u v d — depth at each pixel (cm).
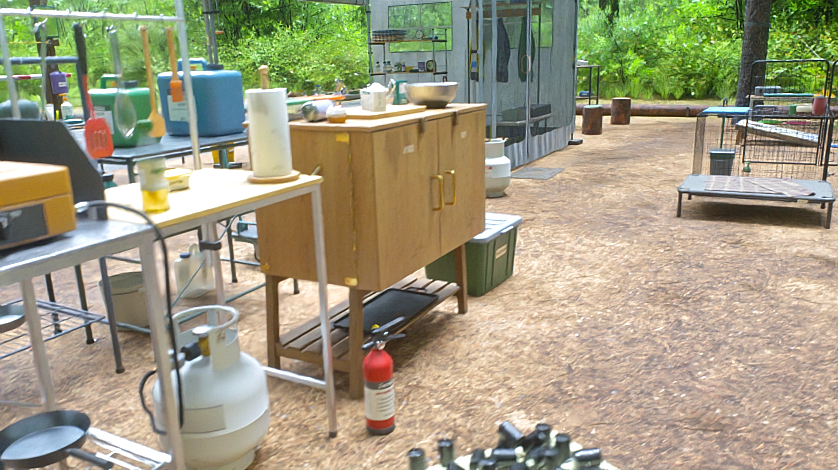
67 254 120.7
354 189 211.8
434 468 134.0
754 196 439.6
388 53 951.1
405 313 268.3
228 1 1987.7
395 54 948.0
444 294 290.0
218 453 181.2
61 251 119.9
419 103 259.7
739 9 1418.3
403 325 258.0
